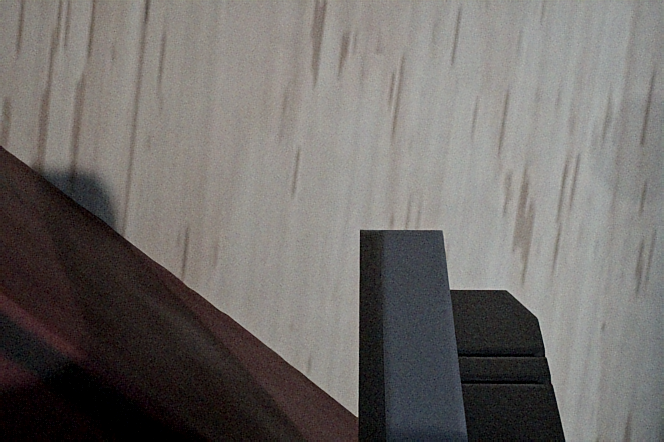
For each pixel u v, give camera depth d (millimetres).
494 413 113
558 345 181
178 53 165
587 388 183
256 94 168
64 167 166
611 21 173
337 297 175
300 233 172
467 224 176
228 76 167
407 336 114
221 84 167
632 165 178
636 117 176
